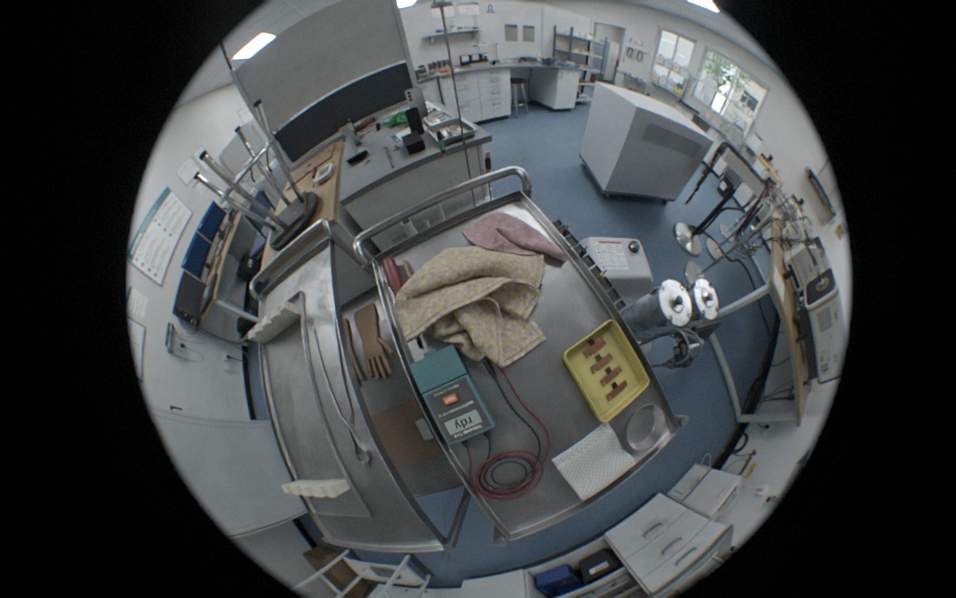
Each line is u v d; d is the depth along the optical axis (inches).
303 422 11.65
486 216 18.28
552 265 15.85
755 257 48.63
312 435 11.20
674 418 9.23
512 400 12.13
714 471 14.96
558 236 16.37
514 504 8.80
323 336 15.33
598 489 7.94
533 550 21.42
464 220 18.25
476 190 31.09
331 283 16.57
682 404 33.97
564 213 60.43
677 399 34.95
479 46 55.94
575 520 25.17
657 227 57.13
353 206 22.15
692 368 37.44
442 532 25.53
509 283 13.84
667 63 50.98
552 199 63.15
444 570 17.31
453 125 25.28
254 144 45.53
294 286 17.96
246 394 35.89
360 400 12.65
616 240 38.86
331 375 13.83
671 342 41.63
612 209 60.71
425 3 27.92
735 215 60.85
